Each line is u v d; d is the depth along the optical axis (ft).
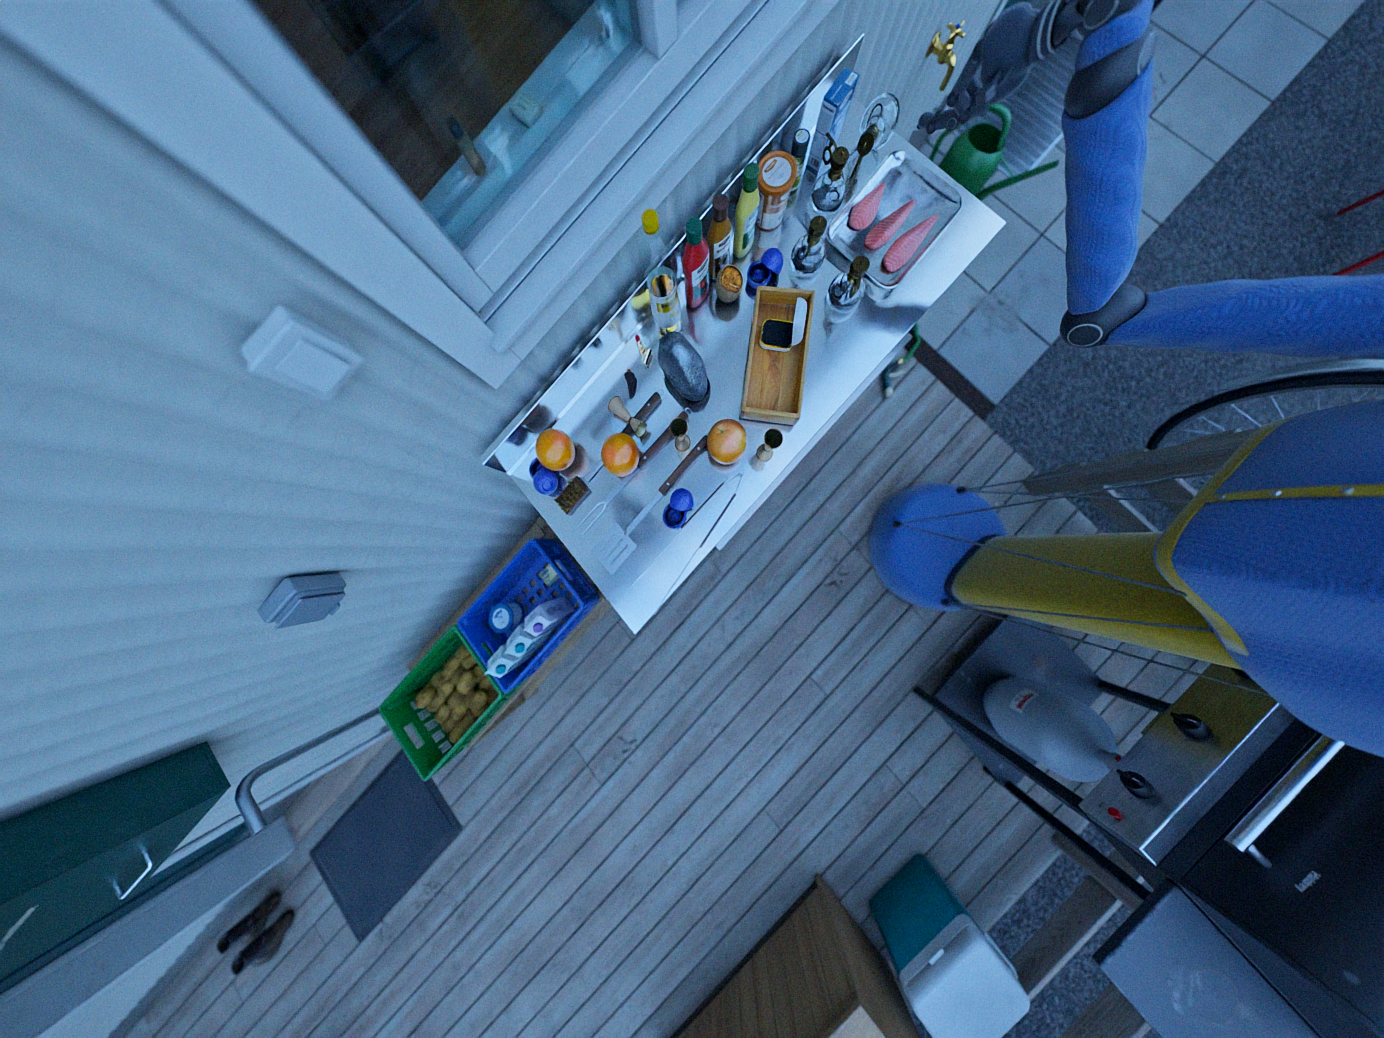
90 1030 4.687
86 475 1.252
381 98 7.047
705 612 5.435
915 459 5.265
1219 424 4.845
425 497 2.581
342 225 1.239
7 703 1.514
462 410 2.308
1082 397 5.077
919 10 3.173
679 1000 5.013
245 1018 5.743
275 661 2.641
